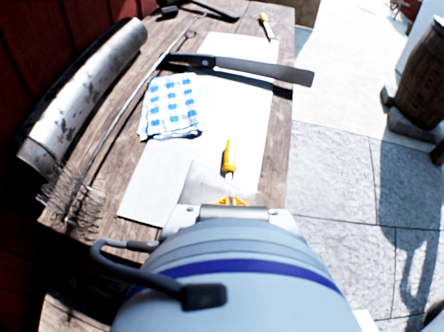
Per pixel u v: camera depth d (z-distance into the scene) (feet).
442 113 4.334
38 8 1.167
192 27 2.544
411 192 4.459
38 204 1.289
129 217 1.299
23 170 1.315
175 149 1.571
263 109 1.806
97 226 1.264
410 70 4.495
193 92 1.811
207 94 1.867
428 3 4.576
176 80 1.889
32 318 1.402
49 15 1.324
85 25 1.834
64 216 1.103
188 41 2.350
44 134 1.208
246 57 2.184
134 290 0.251
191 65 2.076
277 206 1.406
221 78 1.985
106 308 1.434
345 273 3.547
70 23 1.594
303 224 4.046
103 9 1.992
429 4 4.557
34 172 1.375
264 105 1.831
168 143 1.594
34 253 1.659
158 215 1.321
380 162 4.860
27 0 1.012
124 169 1.487
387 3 12.893
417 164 4.895
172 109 1.725
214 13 2.802
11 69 1.162
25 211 1.246
